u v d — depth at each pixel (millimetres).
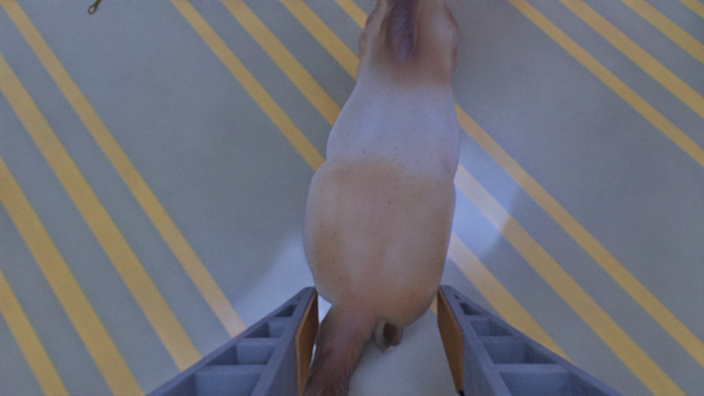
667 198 266
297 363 123
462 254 256
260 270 254
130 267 255
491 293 248
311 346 145
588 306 246
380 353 238
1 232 262
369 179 135
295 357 122
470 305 140
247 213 265
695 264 253
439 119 153
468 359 114
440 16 158
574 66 297
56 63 301
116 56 302
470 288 249
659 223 261
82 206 267
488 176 271
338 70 297
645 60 298
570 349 238
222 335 242
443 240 139
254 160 276
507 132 281
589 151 276
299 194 268
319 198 140
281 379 104
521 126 282
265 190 269
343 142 149
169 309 247
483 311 134
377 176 136
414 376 234
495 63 298
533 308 245
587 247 256
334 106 288
